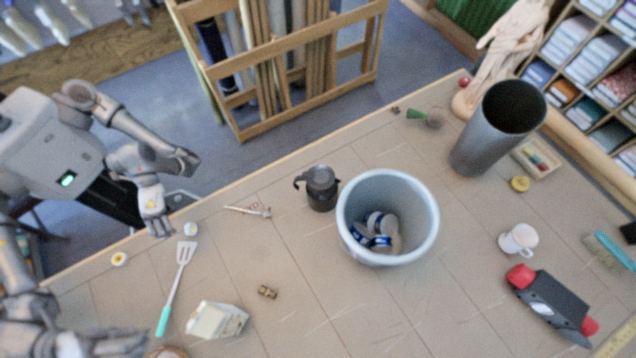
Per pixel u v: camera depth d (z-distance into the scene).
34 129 0.771
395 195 0.815
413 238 0.808
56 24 1.821
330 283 0.885
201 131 2.249
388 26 2.740
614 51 1.596
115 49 2.340
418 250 0.647
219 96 1.731
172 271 0.904
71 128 0.869
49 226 1.939
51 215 1.972
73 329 0.836
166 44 2.529
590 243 0.912
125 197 1.349
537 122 0.795
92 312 0.855
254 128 2.108
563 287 0.783
